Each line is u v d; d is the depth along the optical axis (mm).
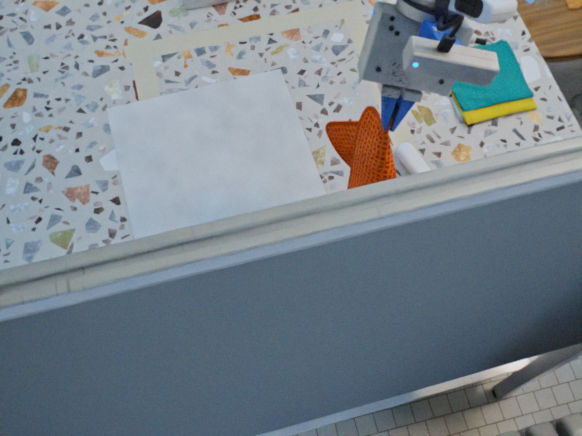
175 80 1152
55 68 1155
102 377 420
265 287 348
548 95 1164
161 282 303
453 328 593
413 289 434
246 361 488
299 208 321
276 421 821
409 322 520
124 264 310
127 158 1075
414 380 830
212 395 567
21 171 1063
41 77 1146
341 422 1682
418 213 322
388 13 690
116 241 1014
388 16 692
